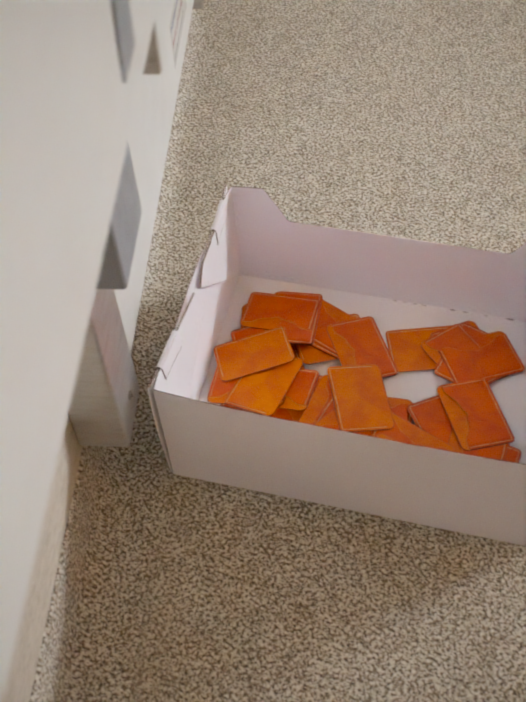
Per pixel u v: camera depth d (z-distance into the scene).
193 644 0.960
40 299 0.287
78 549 0.976
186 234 1.329
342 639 0.958
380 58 1.574
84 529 0.999
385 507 1.021
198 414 0.957
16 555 0.274
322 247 1.188
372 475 0.967
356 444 0.921
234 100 1.516
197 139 1.458
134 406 0.992
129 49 0.406
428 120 1.469
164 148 1.198
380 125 1.465
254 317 1.204
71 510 0.951
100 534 1.030
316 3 1.682
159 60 0.559
